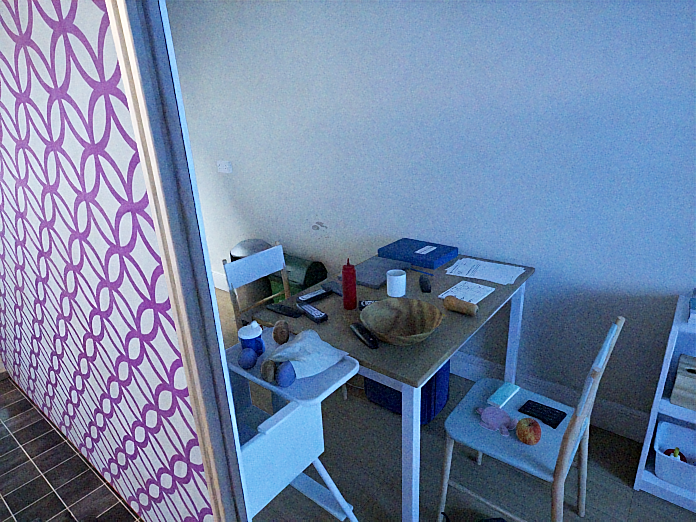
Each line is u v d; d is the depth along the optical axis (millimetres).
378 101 2307
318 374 1284
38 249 789
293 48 2561
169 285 436
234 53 2886
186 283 424
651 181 1669
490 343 2320
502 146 1974
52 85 536
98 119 487
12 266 950
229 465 520
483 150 2033
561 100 1774
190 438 602
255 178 3137
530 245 2028
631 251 1780
